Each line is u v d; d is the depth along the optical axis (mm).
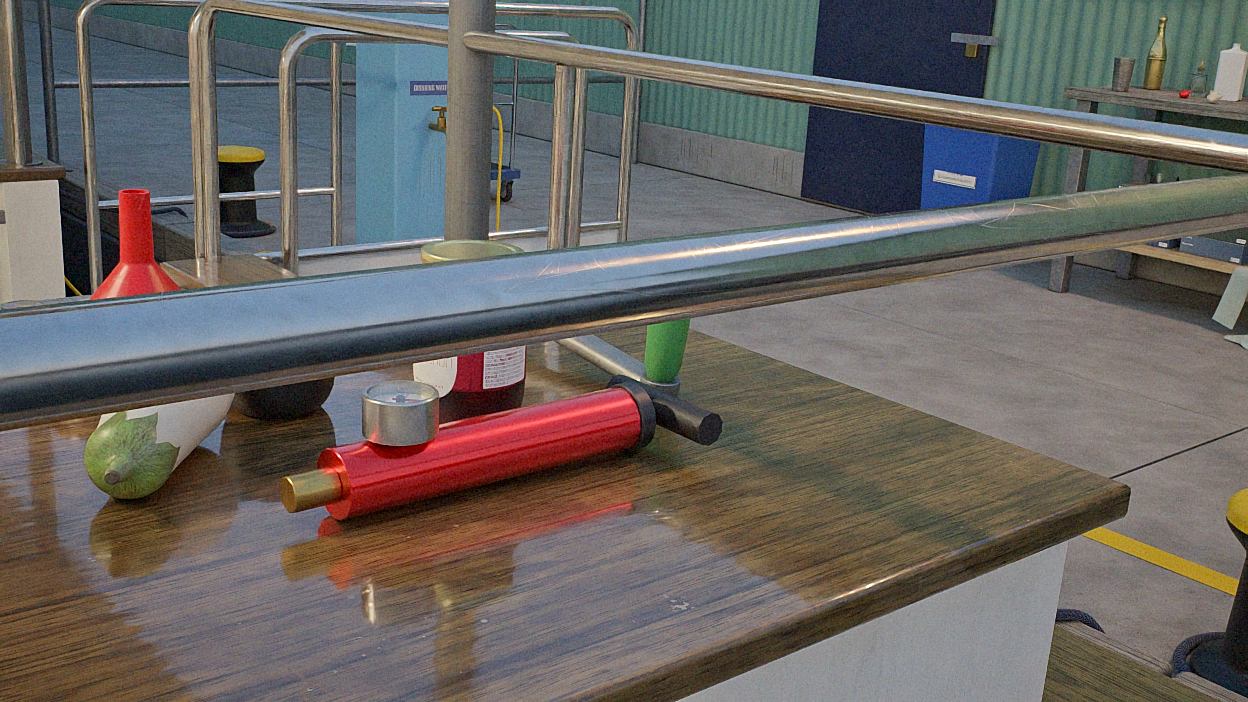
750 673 749
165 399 311
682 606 698
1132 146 921
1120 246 587
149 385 303
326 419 940
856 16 6547
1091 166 5719
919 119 1061
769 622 688
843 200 6776
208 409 836
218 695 588
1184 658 2346
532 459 838
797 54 6930
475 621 668
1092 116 948
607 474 872
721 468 895
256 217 5405
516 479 854
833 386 1092
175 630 641
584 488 846
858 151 6656
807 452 936
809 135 6893
